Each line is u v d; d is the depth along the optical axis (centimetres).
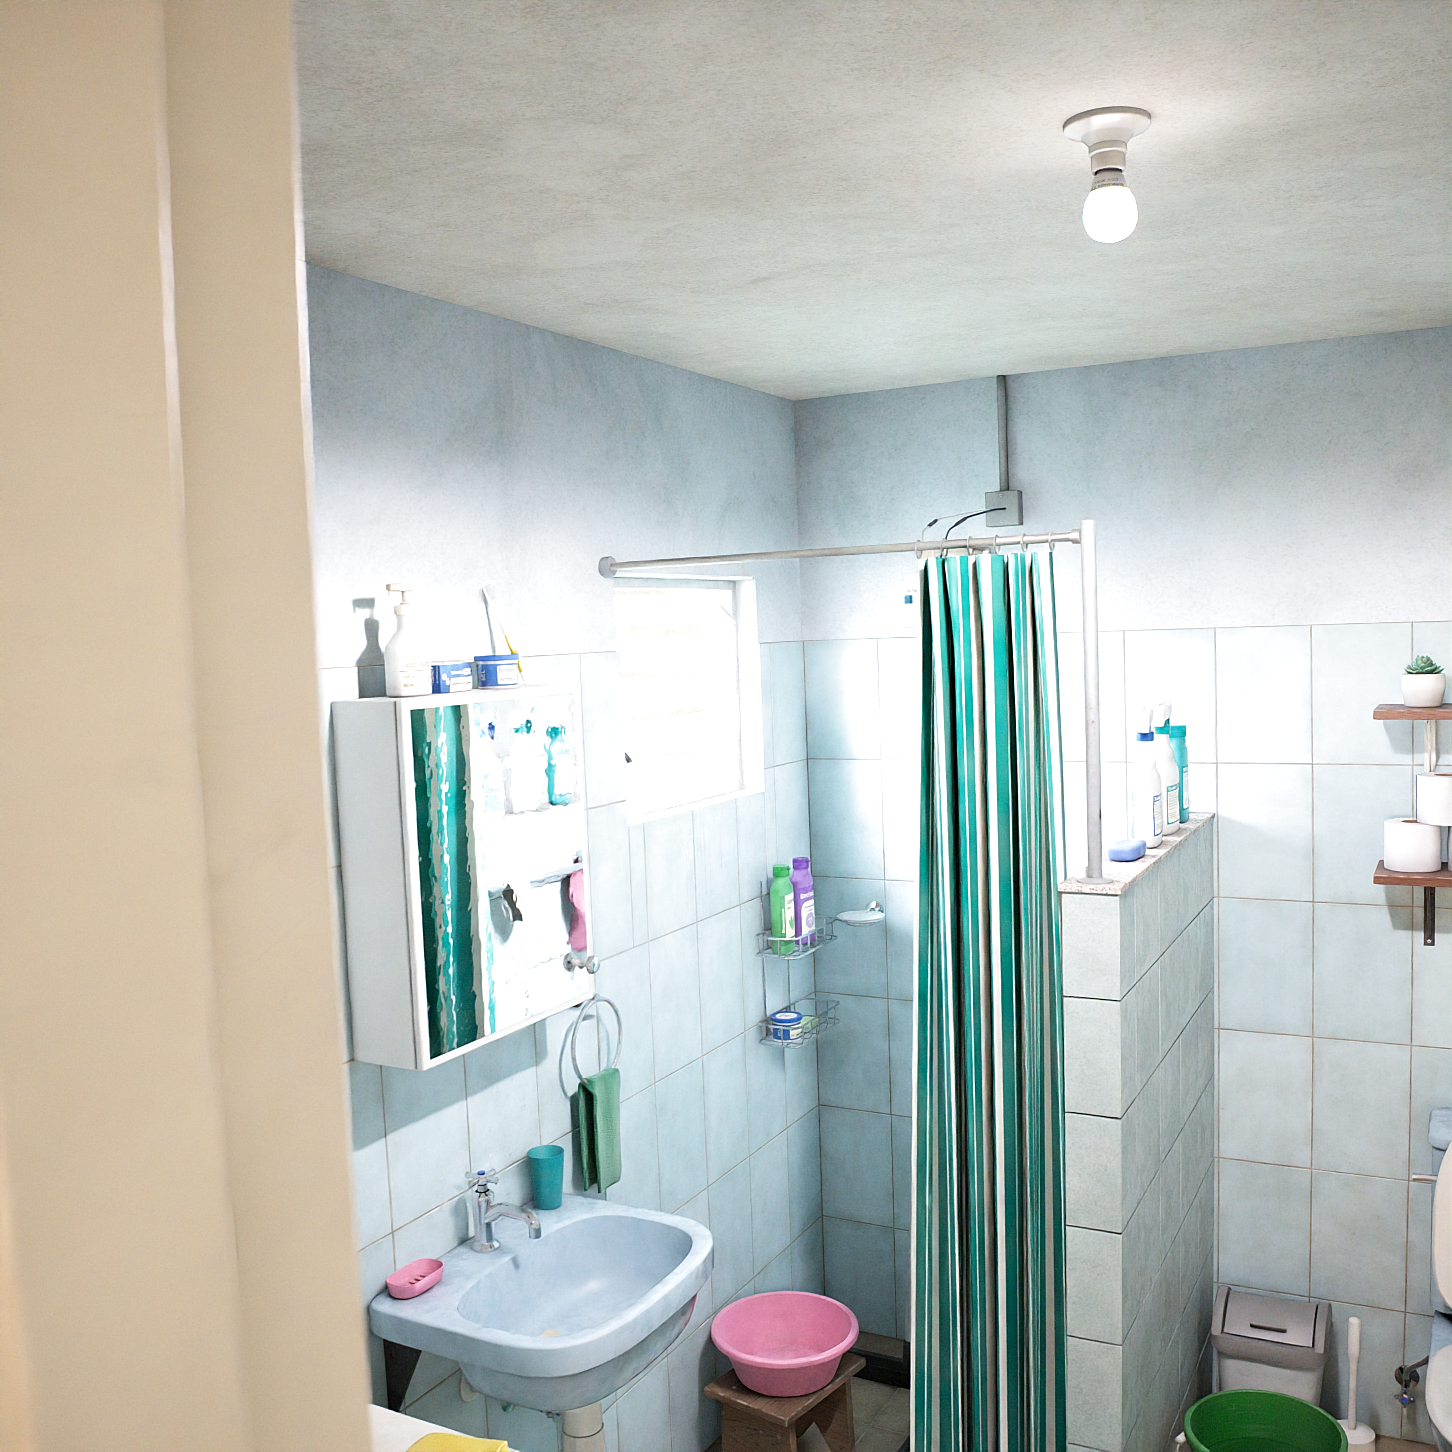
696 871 304.0
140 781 20.8
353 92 140.6
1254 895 303.7
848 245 206.9
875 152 165.9
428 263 207.4
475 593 238.6
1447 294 248.5
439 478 230.3
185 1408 21.4
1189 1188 284.7
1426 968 287.9
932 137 161.2
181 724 21.5
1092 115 153.3
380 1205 216.3
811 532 348.6
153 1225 20.9
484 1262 225.1
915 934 245.9
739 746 333.5
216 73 23.4
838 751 349.1
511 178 170.3
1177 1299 275.2
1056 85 146.0
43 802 19.4
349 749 206.4
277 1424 24.6
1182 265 224.3
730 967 317.6
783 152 164.8
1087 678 228.5
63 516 19.6
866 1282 356.9
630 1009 280.5
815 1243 358.1
